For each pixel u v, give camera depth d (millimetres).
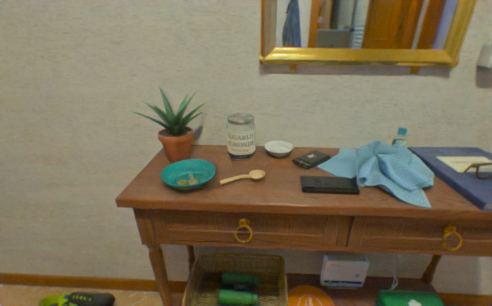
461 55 719
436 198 582
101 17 717
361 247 635
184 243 657
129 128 867
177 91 802
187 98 811
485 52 695
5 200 1036
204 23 712
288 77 768
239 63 756
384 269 1113
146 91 807
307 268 1132
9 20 730
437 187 624
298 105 805
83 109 843
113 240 1110
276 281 1048
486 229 597
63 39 747
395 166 630
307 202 566
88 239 1114
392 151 689
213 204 566
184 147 713
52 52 765
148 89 803
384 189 607
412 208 549
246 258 1026
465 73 740
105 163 934
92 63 775
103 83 801
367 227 611
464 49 712
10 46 763
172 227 639
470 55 718
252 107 815
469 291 1151
